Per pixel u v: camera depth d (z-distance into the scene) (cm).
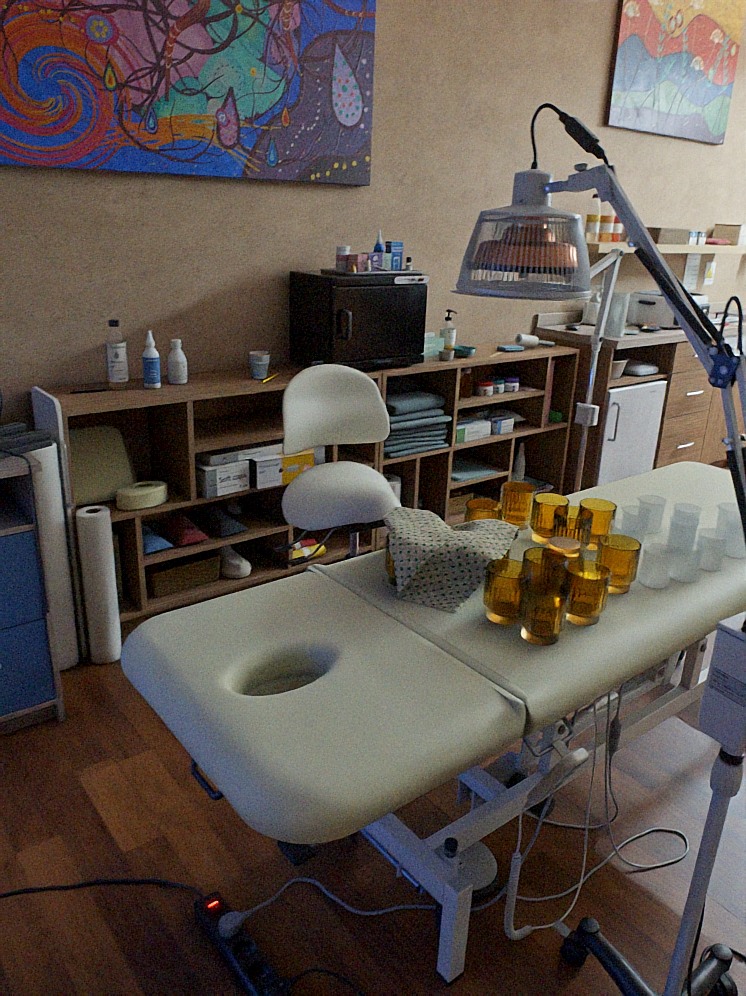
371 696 118.7
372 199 304.6
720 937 155.4
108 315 253.7
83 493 244.8
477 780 167.7
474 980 145.0
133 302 257.6
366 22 276.2
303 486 238.6
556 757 165.8
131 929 152.6
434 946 151.6
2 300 232.5
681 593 155.7
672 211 430.5
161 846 173.0
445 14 300.4
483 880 161.5
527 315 380.6
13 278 232.6
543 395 354.0
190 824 179.6
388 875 167.8
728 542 181.8
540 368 352.5
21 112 217.7
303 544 301.4
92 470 247.8
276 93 263.2
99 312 251.6
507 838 179.1
